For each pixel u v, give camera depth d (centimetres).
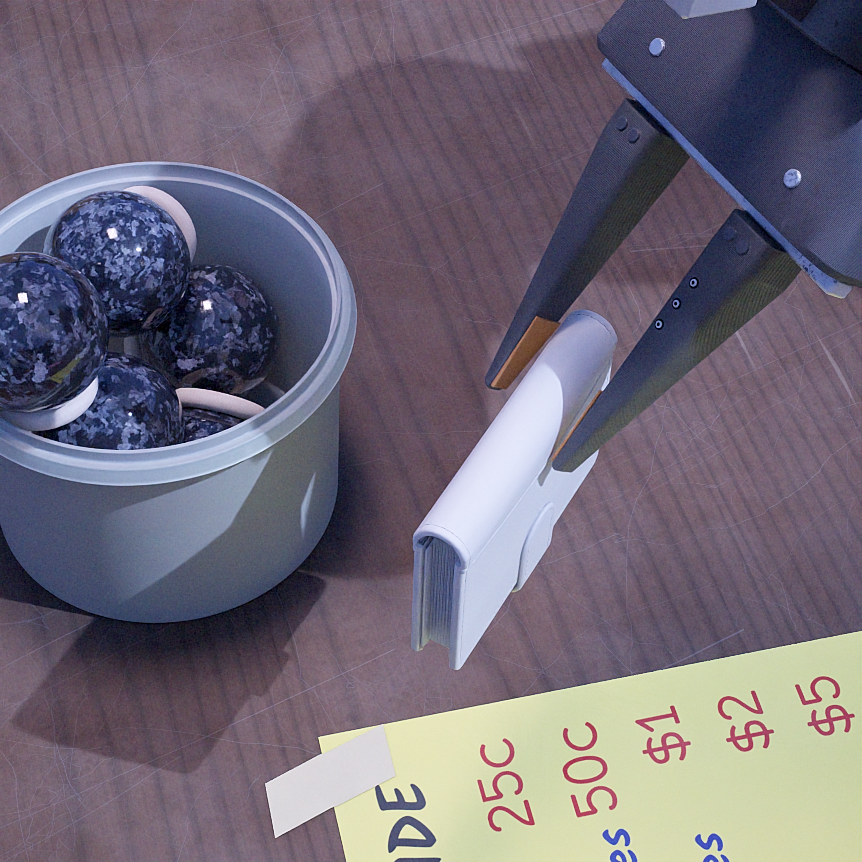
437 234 98.8
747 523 87.7
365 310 95.6
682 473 89.4
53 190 84.1
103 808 78.7
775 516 87.9
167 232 81.4
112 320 81.1
